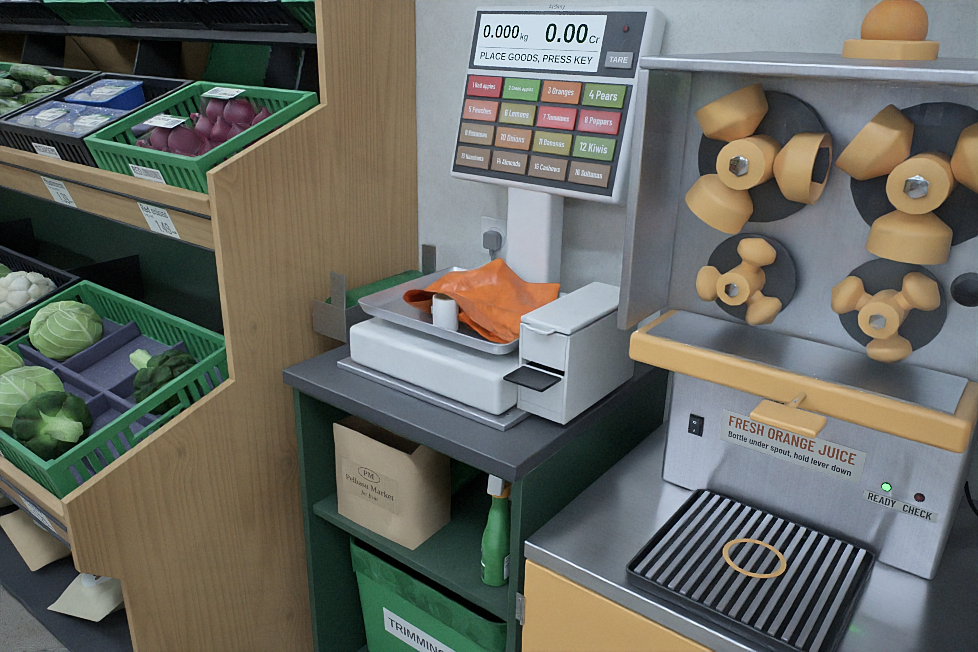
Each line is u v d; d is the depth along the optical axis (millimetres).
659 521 1155
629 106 1295
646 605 999
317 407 1468
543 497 1199
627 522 1151
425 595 1434
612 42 1307
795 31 1200
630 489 1233
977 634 949
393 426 1247
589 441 1285
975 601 1004
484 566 1297
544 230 1434
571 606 1084
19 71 2111
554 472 1209
